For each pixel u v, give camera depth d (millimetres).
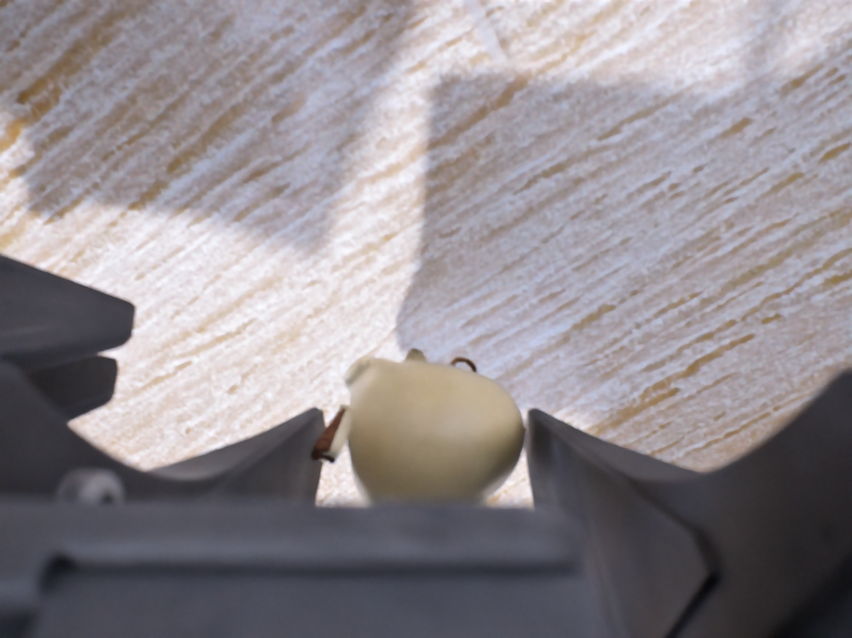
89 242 196
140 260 198
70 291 109
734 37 172
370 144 184
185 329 208
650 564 77
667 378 215
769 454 53
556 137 183
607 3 169
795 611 50
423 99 179
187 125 182
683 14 170
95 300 111
